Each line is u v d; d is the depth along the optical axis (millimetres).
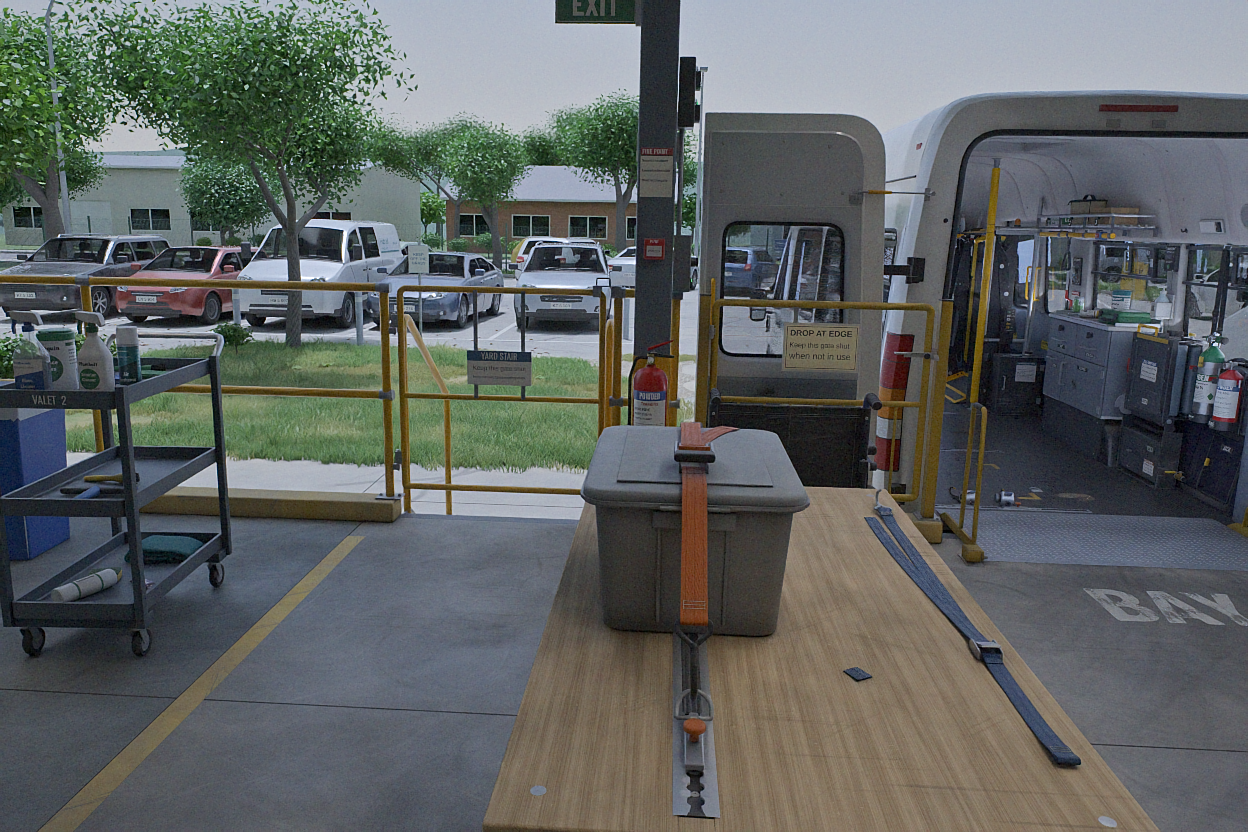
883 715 1155
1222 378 4615
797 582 1584
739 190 4109
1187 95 4093
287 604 3383
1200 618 3407
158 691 2746
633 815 951
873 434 4315
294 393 4291
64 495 2990
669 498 1298
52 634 3106
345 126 14303
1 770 2341
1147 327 5261
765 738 1098
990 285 7132
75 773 2335
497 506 6761
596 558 1680
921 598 1525
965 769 1043
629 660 1289
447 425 5269
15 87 10355
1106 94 4112
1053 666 3011
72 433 8202
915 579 1602
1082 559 3990
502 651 3045
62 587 2950
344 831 2134
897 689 1221
